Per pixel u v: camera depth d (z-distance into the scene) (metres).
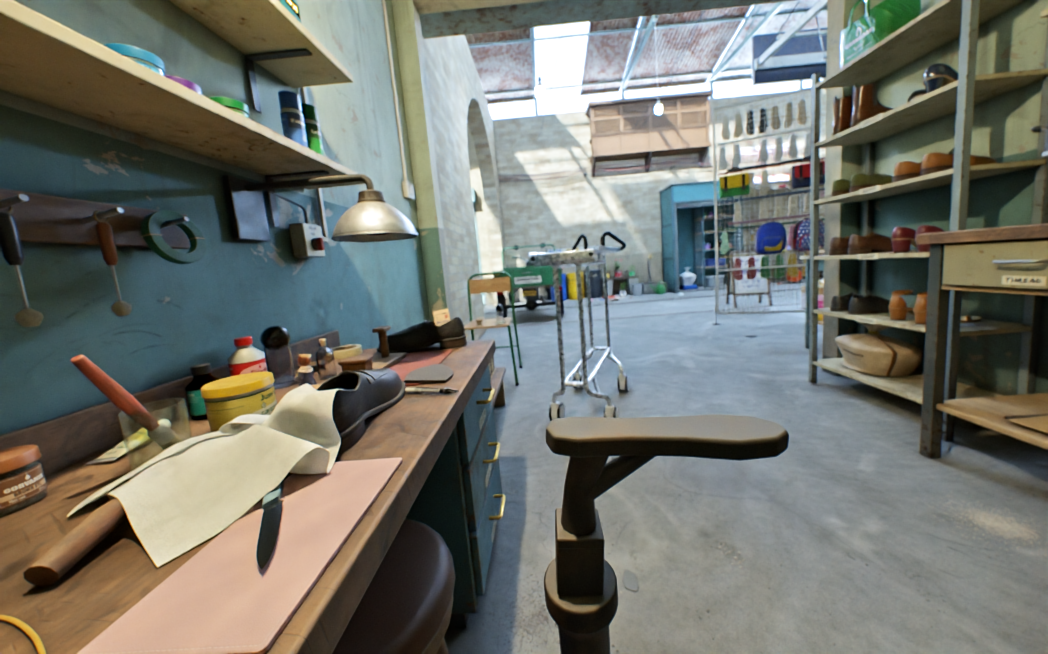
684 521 1.144
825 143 1.959
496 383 1.934
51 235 0.525
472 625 0.865
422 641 0.464
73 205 0.553
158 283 0.688
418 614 0.480
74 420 0.539
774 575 0.930
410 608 0.489
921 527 1.044
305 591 0.273
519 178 8.309
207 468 0.424
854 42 1.808
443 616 0.504
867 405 1.833
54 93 0.517
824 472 1.329
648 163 8.012
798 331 3.505
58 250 0.549
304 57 0.967
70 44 0.425
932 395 1.331
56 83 0.494
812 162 2.044
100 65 0.464
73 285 0.564
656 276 8.522
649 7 2.305
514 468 1.527
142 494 0.379
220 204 0.837
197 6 0.766
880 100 1.967
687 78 8.052
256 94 0.961
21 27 0.390
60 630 0.263
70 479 0.489
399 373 0.874
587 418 0.326
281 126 1.062
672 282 7.955
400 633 0.456
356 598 0.307
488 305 8.609
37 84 0.492
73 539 0.322
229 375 0.805
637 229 8.398
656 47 7.104
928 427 1.355
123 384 0.619
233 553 0.319
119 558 0.332
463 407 0.725
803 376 2.307
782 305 5.098
